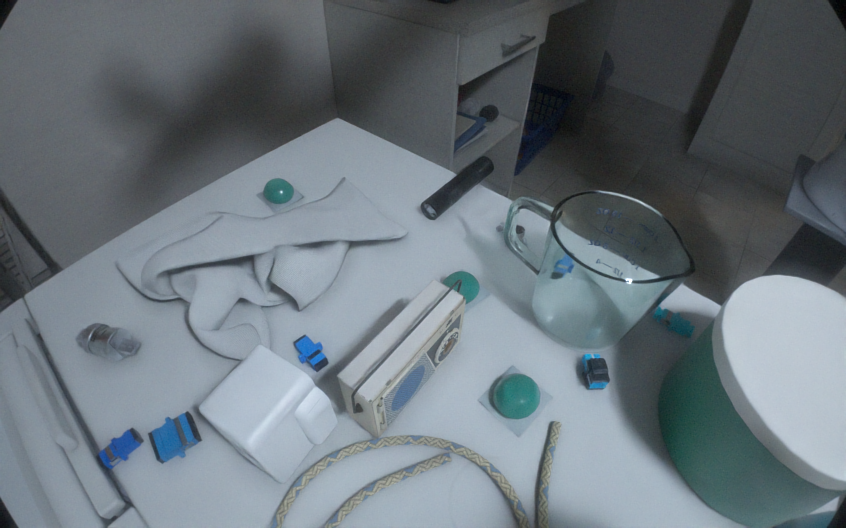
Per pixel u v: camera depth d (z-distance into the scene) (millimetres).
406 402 315
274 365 258
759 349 242
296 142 590
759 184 2106
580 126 2351
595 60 2077
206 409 237
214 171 1300
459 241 454
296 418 255
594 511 273
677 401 292
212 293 348
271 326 376
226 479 284
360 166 550
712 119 2049
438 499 280
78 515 257
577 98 2265
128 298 394
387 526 267
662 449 301
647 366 351
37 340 355
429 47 1136
